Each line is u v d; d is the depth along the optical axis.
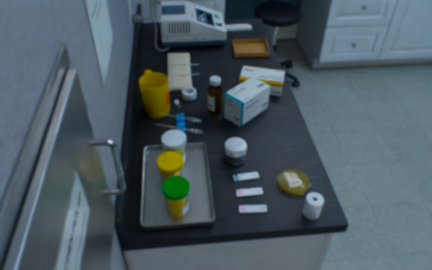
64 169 0.470
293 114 1.278
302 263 1.071
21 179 0.377
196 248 0.963
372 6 2.731
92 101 0.727
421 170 2.325
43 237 0.388
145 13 2.151
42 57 0.474
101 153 0.778
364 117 2.692
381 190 2.206
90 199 0.587
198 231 0.938
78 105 0.552
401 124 2.641
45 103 0.457
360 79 3.042
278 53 3.321
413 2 2.744
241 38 1.657
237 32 1.697
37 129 0.427
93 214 0.600
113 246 0.841
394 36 2.924
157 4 2.556
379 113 2.727
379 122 2.654
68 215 0.472
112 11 1.024
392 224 2.035
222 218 0.967
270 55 1.556
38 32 0.465
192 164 1.098
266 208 0.986
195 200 1.003
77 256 0.499
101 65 0.823
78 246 0.506
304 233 0.964
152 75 1.241
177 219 0.959
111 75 0.948
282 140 1.183
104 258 0.657
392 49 2.997
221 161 1.114
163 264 0.997
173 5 1.595
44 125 0.449
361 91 2.922
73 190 0.499
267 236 0.955
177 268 1.018
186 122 1.240
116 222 0.853
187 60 1.492
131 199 1.008
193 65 1.493
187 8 1.581
